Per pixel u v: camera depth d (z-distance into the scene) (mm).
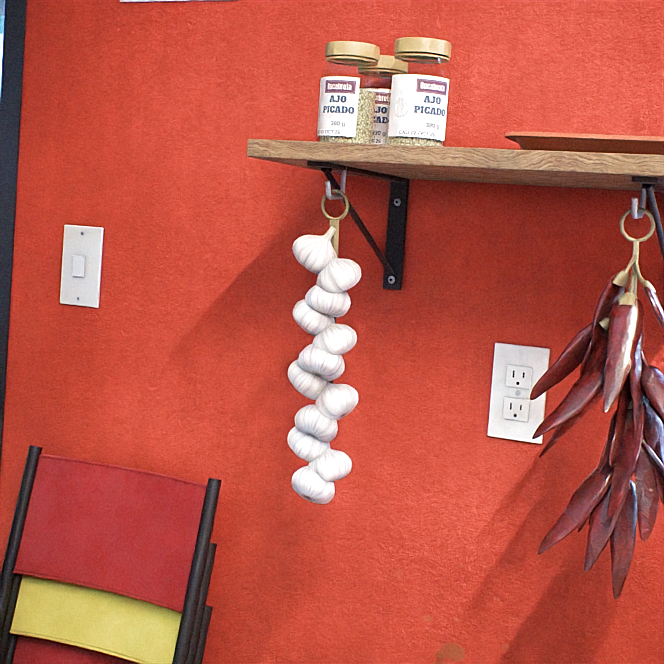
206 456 1680
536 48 1458
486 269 1493
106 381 1752
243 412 1652
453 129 1507
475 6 1491
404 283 1542
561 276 1452
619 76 1415
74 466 1725
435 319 1525
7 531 1840
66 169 1773
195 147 1675
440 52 1316
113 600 1682
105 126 1741
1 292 1829
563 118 1446
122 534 1674
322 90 1390
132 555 1660
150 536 1652
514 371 1472
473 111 1495
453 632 1525
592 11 1427
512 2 1470
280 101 1614
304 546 1616
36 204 1799
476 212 1497
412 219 1535
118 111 1730
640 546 1419
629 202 1414
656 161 1142
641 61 1404
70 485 1721
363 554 1578
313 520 1609
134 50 1715
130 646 1653
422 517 1540
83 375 1770
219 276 1663
